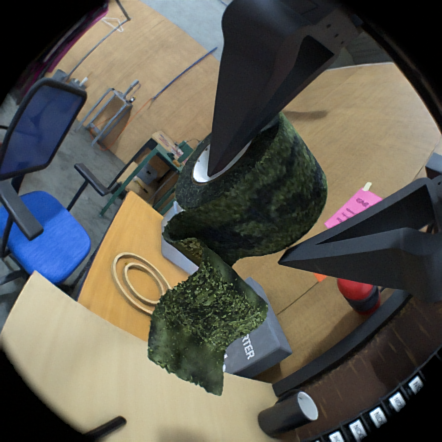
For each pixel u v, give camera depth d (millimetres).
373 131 879
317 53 64
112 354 246
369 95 1090
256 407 359
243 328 99
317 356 494
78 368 185
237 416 304
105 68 2877
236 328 98
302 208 101
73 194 1889
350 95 1268
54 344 181
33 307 189
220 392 89
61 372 160
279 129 85
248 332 101
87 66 2748
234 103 66
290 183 92
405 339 335
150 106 3414
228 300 87
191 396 285
